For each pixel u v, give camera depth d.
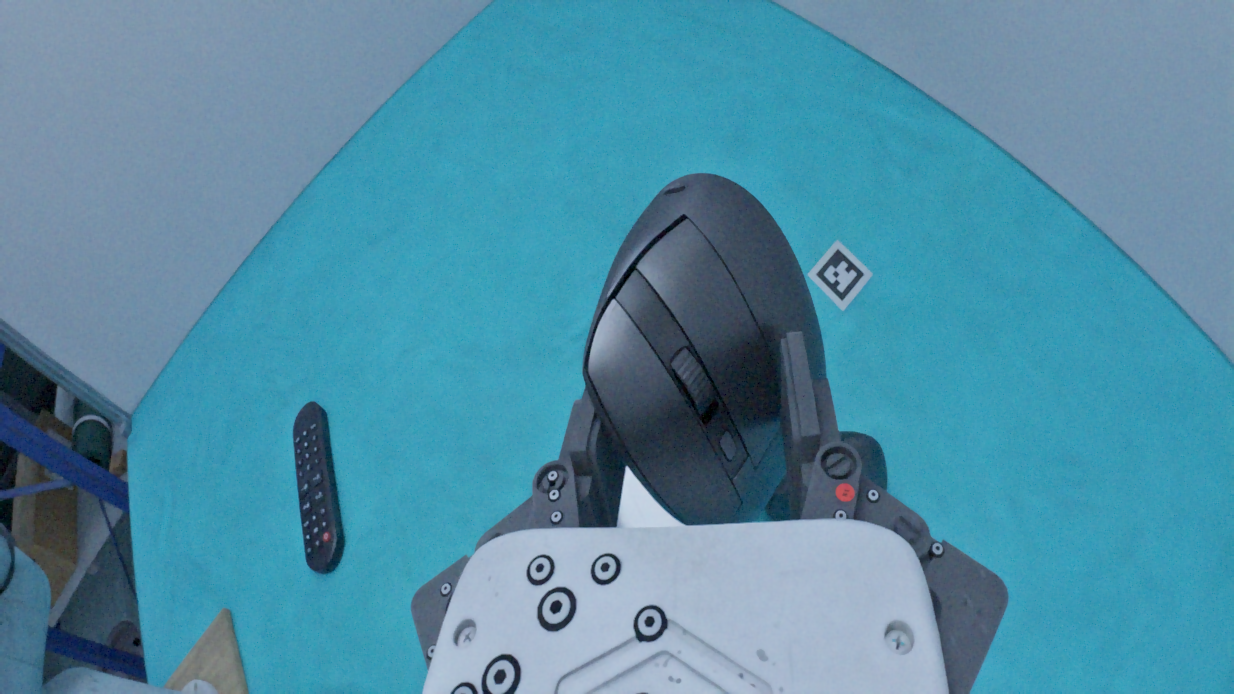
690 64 0.703
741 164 0.610
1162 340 0.388
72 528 0.989
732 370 0.161
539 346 0.584
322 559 0.527
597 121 0.703
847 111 0.602
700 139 0.642
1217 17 0.242
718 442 0.164
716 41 0.710
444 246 0.688
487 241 0.668
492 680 0.089
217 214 0.761
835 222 0.546
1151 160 0.360
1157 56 0.309
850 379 0.477
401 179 0.775
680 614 0.090
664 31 0.747
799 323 0.171
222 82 0.672
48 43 0.452
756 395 0.168
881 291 0.502
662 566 0.099
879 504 0.119
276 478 0.616
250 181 0.779
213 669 0.516
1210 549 0.305
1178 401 0.362
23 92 0.449
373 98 0.867
